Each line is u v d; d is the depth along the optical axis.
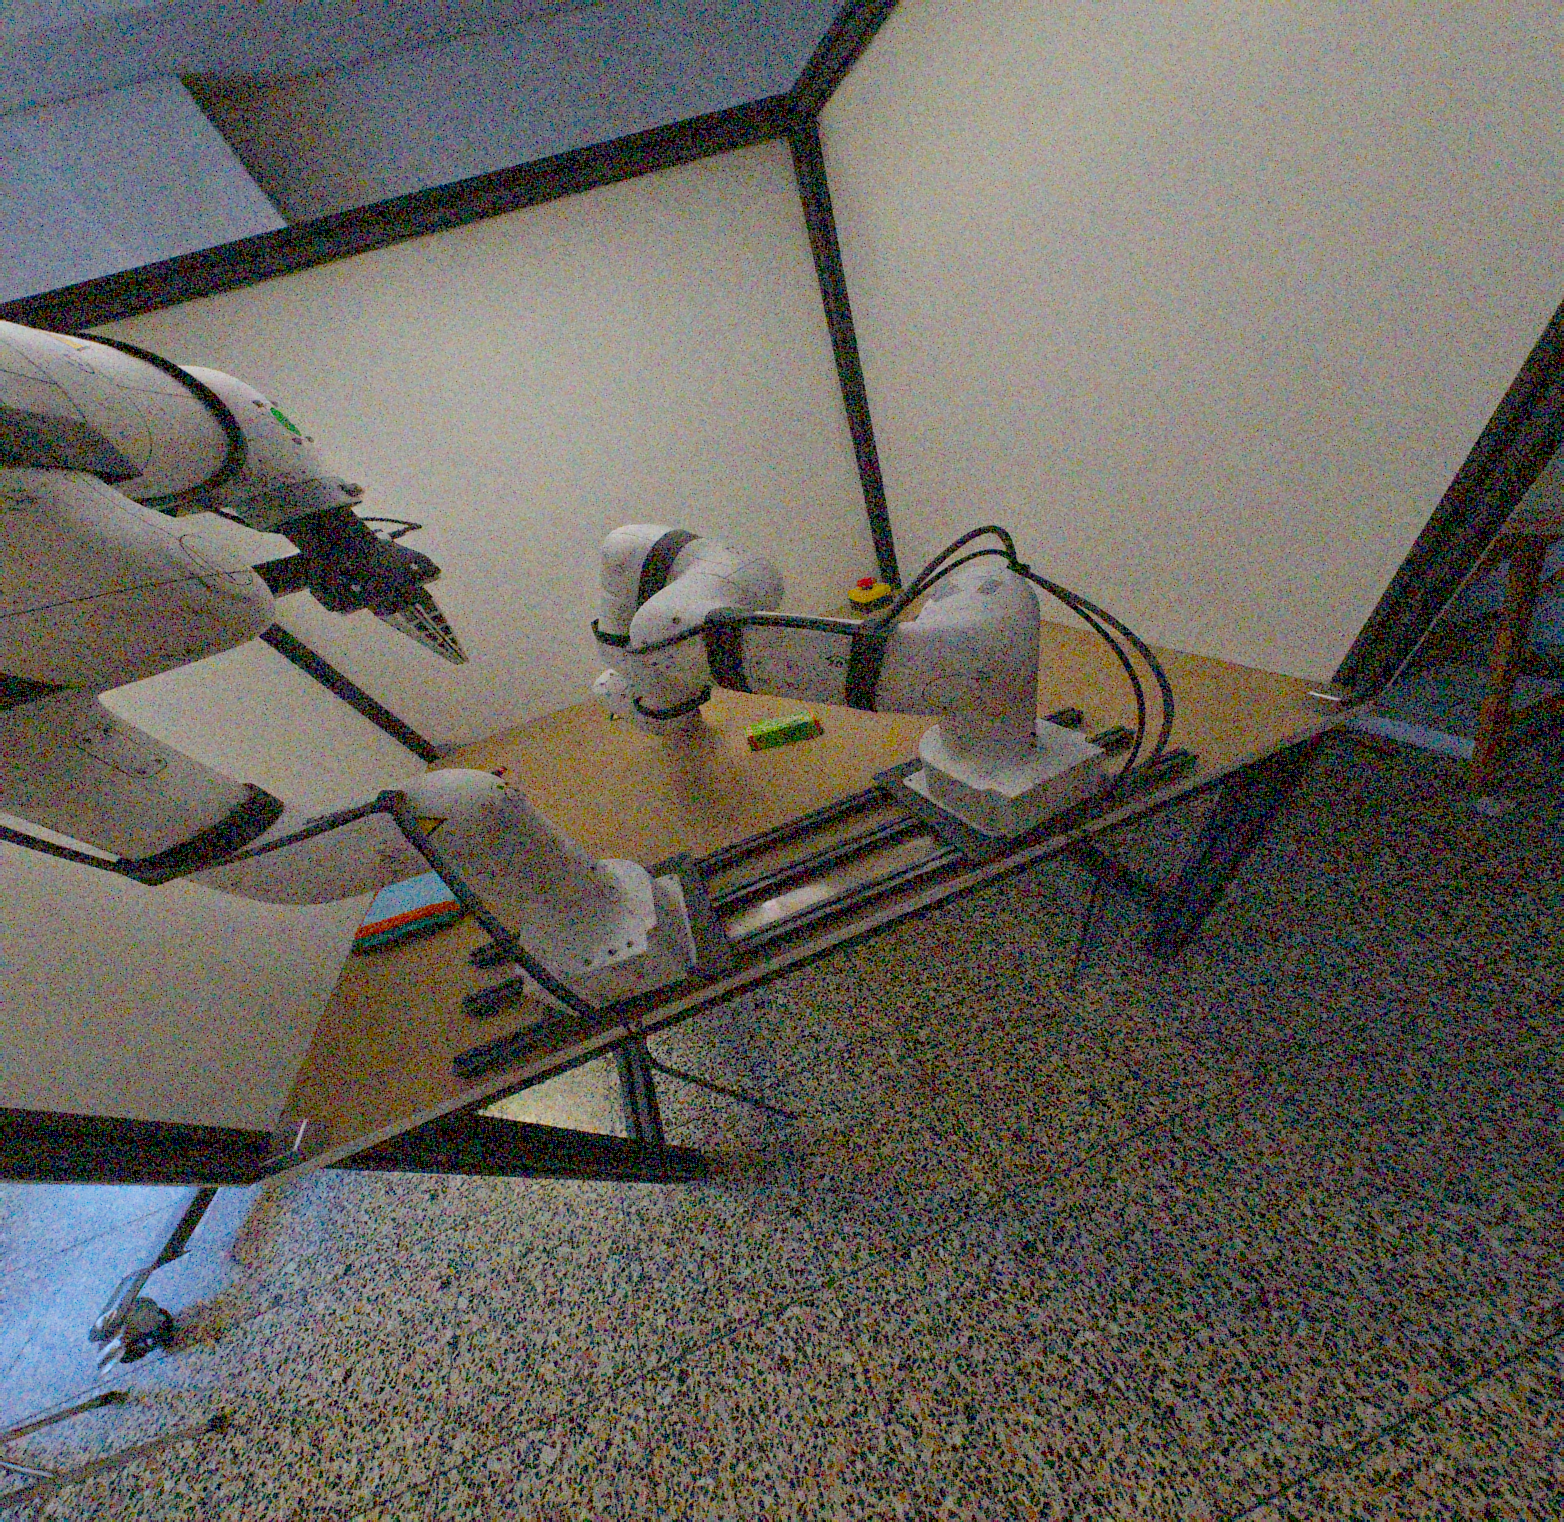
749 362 0.818
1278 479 0.469
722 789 0.682
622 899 0.424
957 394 0.717
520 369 0.736
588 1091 1.143
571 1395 0.765
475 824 0.309
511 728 1.097
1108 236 0.471
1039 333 0.574
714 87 1.527
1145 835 1.295
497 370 0.729
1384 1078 0.807
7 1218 1.282
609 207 0.664
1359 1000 0.897
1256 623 0.557
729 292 0.756
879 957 1.218
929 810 0.510
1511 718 1.060
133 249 1.329
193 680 0.653
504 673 1.015
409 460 0.761
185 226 1.331
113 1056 0.378
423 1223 1.013
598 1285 0.861
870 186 0.645
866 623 0.284
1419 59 0.299
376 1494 0.737
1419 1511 0.531
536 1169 0.630
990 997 1.073
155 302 0.586
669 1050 1.170
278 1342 0.918
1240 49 0.350
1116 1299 0.699
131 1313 0.952
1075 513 0.668
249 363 0.651
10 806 0.225
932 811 0.507
